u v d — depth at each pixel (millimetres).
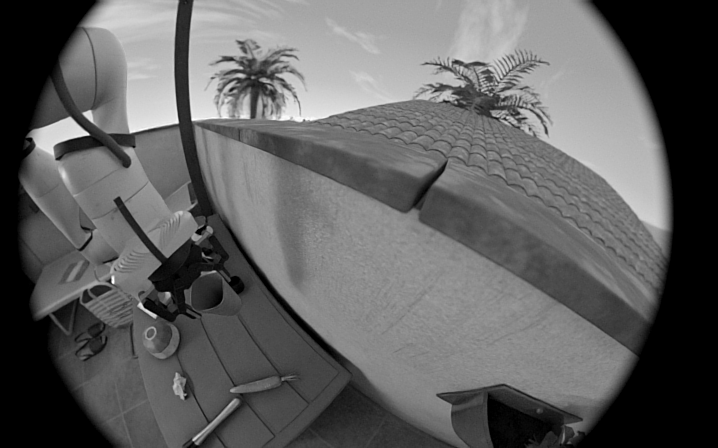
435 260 115
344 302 236
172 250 93
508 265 64
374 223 143
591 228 548
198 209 1341
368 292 186
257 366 306
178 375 196
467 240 77
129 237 73
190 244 151
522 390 72
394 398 327
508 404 79
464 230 77
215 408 178
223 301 191
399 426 416
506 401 82
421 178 88
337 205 165
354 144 147
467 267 99
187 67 382
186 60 359
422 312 142
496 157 1283
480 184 116
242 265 579
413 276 135
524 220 65
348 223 164
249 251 622
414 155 162
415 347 169
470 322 108
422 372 181
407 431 388
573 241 59
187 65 376
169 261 113
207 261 191
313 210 195
